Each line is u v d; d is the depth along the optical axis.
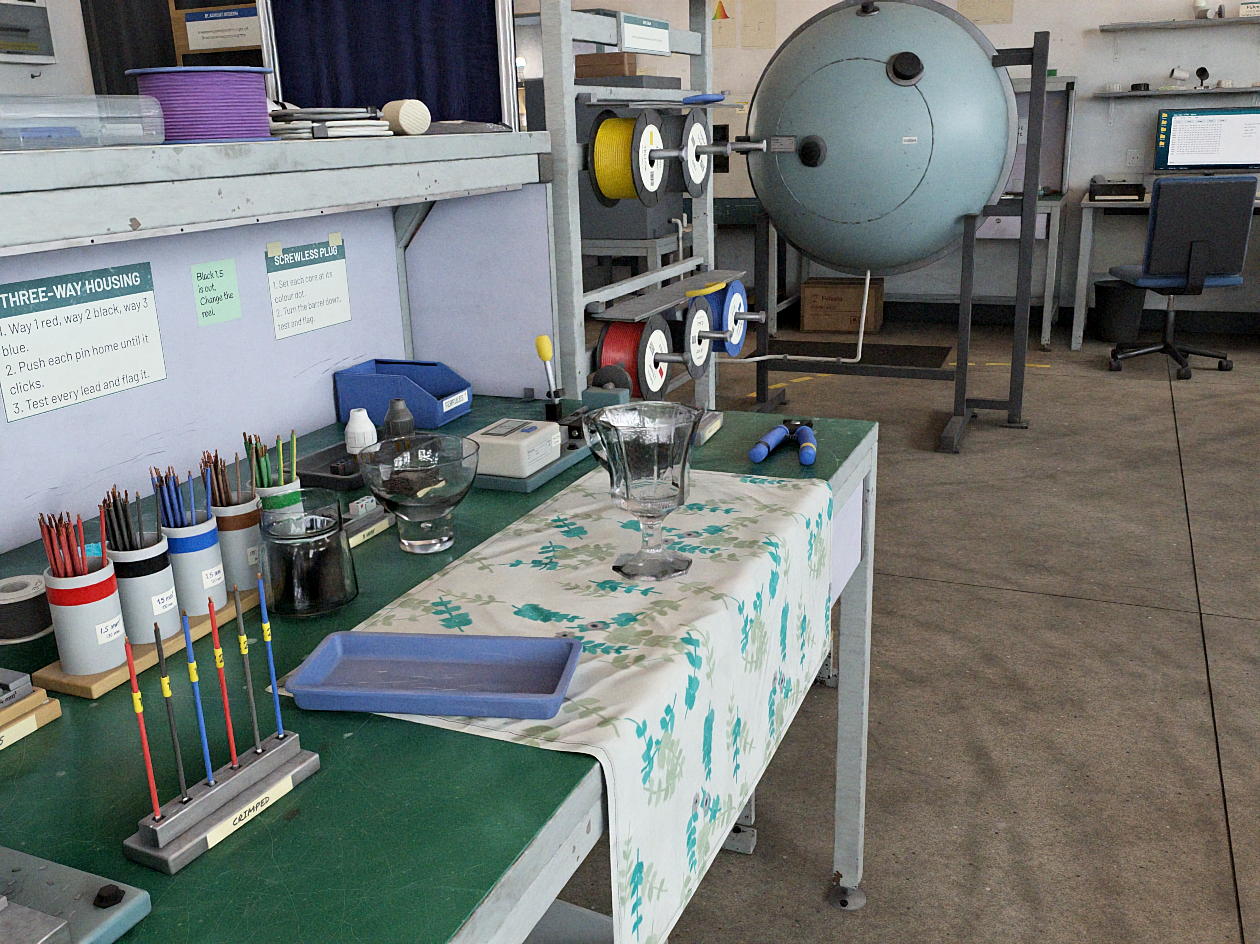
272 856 0.661
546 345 1.454
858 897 1.775
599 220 4.375
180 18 4.869
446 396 1.696
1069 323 6.445
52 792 0.734
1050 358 5.644
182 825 0.664
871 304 6.367
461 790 0.721
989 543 3.241
